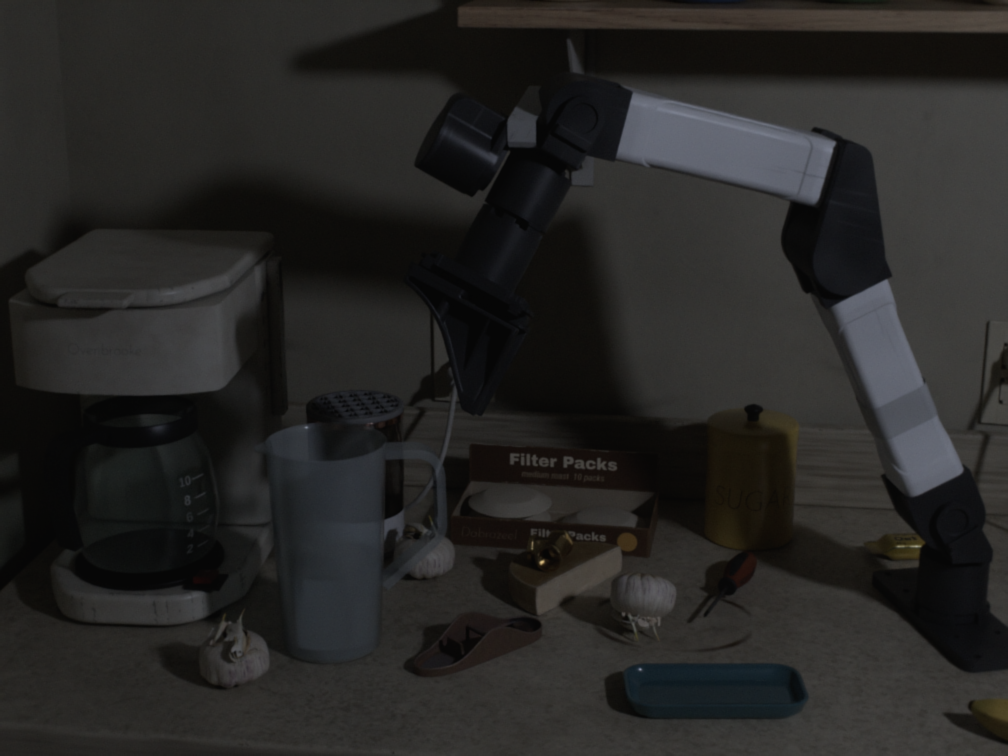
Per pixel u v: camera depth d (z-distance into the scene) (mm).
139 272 1448
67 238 1826
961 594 1453
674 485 1787
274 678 1389
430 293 1305
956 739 1287
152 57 1771
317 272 1814
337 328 1829
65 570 1525
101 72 1784
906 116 1676
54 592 1523
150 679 1387
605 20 1485
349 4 1724
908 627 1483
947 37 1648
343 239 1799
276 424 1646
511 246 1307
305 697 1356
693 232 1741
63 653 1435
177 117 1786
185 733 1299
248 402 1589
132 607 1471
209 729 1305
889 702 1346
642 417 1783
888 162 1691
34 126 1728
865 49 1663
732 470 1635
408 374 1833
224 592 1506
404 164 1765
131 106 1790
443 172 1299
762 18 1465
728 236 1737
